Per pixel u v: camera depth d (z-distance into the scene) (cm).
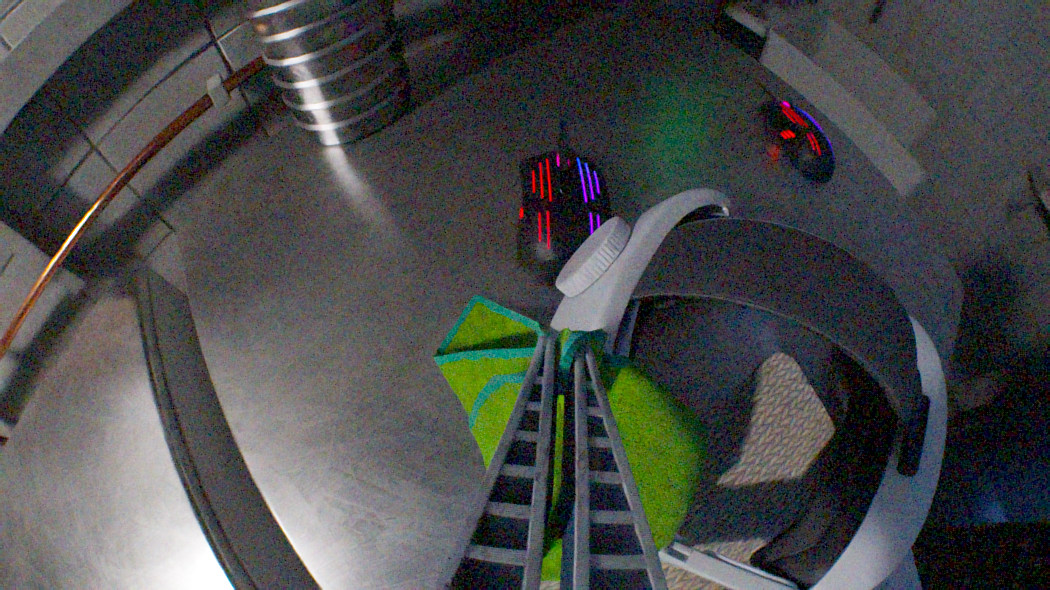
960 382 100.0
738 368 21.0
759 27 60.6
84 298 25.3
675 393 20.6
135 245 28.8
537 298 22.9
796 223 25.2
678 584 15.9
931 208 91.3
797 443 18.6
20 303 16.8
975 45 40.4
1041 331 50.7
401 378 21.1
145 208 27.4
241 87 27.9
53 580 10.8
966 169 67.5
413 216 25.2
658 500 13.2
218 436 25.9
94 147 18.3
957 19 41.0
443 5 35.7
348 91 23.8
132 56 16.2
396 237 24.6
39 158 13.3
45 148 13.4
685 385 20.8
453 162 27.0
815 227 25.1
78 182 18.4
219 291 23.4
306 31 18.0
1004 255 62.6
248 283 23.6
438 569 17.0
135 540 15.2
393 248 24.3
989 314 76.5
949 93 59.7
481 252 24.1
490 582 5.4
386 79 25.5
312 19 17.6
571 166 23.9
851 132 57.9
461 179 26.4
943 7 42.9
